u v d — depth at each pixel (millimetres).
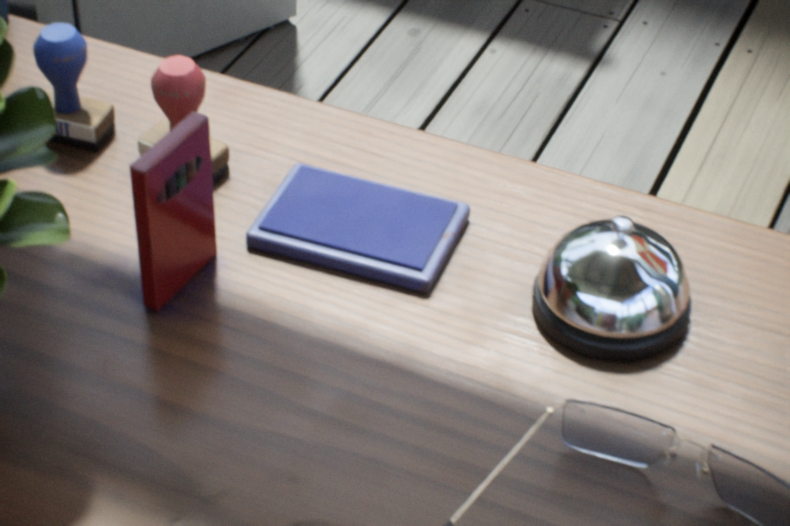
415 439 774
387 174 939
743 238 899
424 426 781
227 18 2540
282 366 812
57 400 790
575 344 817
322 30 2635
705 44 2626
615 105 2484
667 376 812
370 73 2538
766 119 2464
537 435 778
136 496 743
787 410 795
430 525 733
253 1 2557
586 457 767
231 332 831
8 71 697
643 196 927
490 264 877
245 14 2561
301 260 874
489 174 941
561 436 778
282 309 845
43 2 2307
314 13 2676
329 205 893
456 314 845
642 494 750
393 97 2487
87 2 2343
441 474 757
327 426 780
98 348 819
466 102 2481
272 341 826
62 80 925
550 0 2723
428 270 855
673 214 915
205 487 748
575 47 2610
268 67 2546
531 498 747
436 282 865
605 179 2337
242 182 930
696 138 2421
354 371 810
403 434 777
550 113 2463
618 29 2676
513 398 797
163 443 769
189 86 889
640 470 762
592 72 2585
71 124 941
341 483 752
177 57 899
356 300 852
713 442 777
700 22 2679
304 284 861
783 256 888
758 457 770
